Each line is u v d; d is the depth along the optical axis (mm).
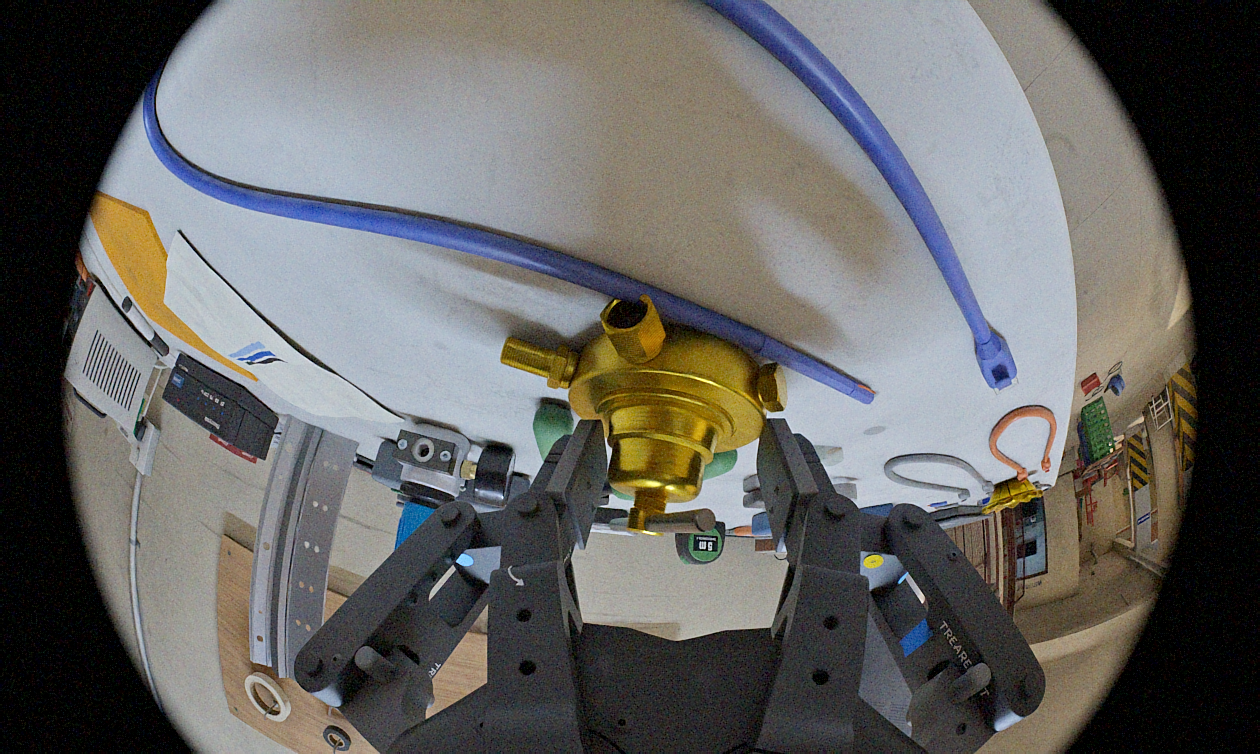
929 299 66
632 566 682
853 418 132
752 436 106
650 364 83
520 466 274
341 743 225
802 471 77
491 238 66
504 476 203
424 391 155
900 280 64
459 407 168
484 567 70
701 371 82
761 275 72
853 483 217
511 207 62
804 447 91
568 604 54
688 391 88
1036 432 125
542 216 64
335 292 88
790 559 72
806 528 60
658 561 710
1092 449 981
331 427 285
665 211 61
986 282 55
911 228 51
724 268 72
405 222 60
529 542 63
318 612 222
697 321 82
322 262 74
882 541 57
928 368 92
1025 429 123
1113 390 713
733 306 83
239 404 214
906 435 144
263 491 399
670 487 88
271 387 180
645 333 74
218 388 196
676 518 72
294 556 236
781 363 92
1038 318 55
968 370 88
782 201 55
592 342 99
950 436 141
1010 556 2524
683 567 727
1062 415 100
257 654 144
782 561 845
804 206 54
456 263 77
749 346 87
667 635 642
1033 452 160
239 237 58
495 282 83
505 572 51
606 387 95
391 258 75
